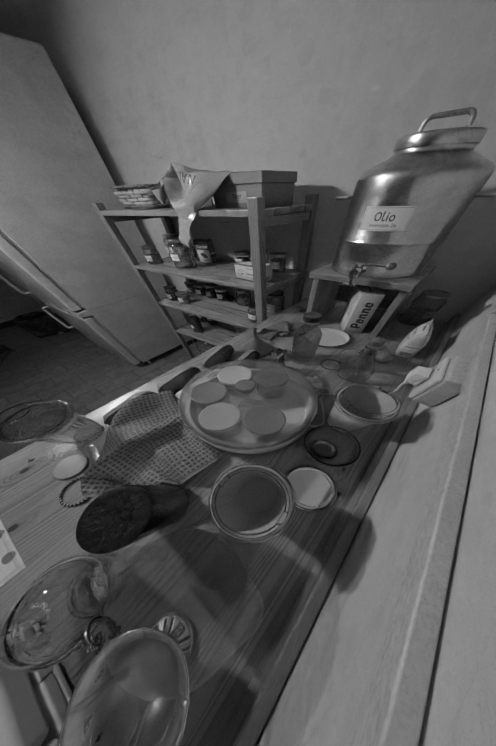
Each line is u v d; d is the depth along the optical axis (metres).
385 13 0.380
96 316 1.249
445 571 0.136
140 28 0.551
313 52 0.450
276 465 0.374
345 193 0.612
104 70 0.667
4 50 0.620
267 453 0.392
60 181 0.843
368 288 0.599
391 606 0.156
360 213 0.432
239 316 1.058
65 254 0.985
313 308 0.704
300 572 0.268
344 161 0.560
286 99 0.523
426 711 0.101
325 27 0.420
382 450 0.363
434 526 0.155
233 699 0.202
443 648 0.113
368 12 0.387
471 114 0.327
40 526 0.315
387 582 0.175
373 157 0.528
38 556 0.288
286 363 0.597
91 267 1.087
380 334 0.699
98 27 0.592
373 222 0.424
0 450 1.216
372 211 0.412
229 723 0.190
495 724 0.083
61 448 0.413
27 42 0.636
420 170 0.341
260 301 0.776
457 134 0.323
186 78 0.585
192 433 0.391
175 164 0.592
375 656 0.140
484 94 0.394
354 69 0.441
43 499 0.344
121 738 0.165
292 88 0.504
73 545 0.296
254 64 0.504
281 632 0.224
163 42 0.551
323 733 0.133
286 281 0.814
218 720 0.194
